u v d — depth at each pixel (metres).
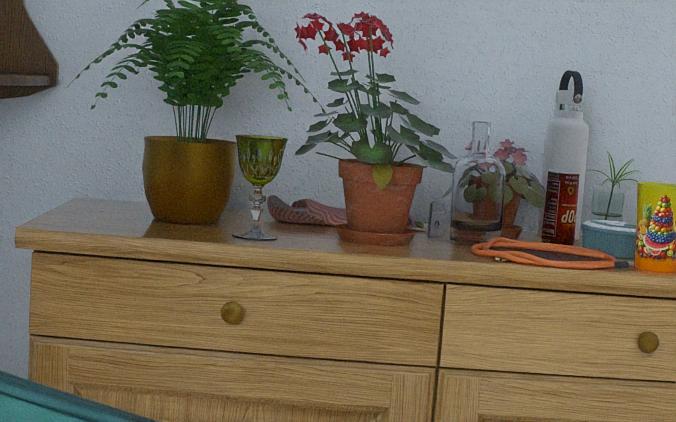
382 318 1.977
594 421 1.990
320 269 1.956
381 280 1.971
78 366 1.990
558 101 2.310
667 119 2.413
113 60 2.415
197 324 1.981
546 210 2.210
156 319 1.981
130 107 2.423
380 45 2.101
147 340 1.985
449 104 2.416
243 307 1.978
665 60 2.402
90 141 2.430
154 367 1.989
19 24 2.392
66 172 2.437
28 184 2.440
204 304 1.978
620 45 2.401
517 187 2.227
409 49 2.406
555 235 2.199
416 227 2.319
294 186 2.434
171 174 2.118
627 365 1.980
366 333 1.979
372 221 2.067
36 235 1.952
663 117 2.413
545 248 2.127
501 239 2.130
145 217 2.193
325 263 1.950
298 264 1.952
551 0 2.394
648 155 2.420
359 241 2.067
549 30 2.400
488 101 2.414
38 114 2.427
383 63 2.410
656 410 1.987
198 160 2.116
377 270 1.952
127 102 2.422
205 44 2.070
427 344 1.980
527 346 1.978
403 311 1.975
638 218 2.012
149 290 1.977
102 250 1.955
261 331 1.981
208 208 2.146
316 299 1.975
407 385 1.987
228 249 1.951
